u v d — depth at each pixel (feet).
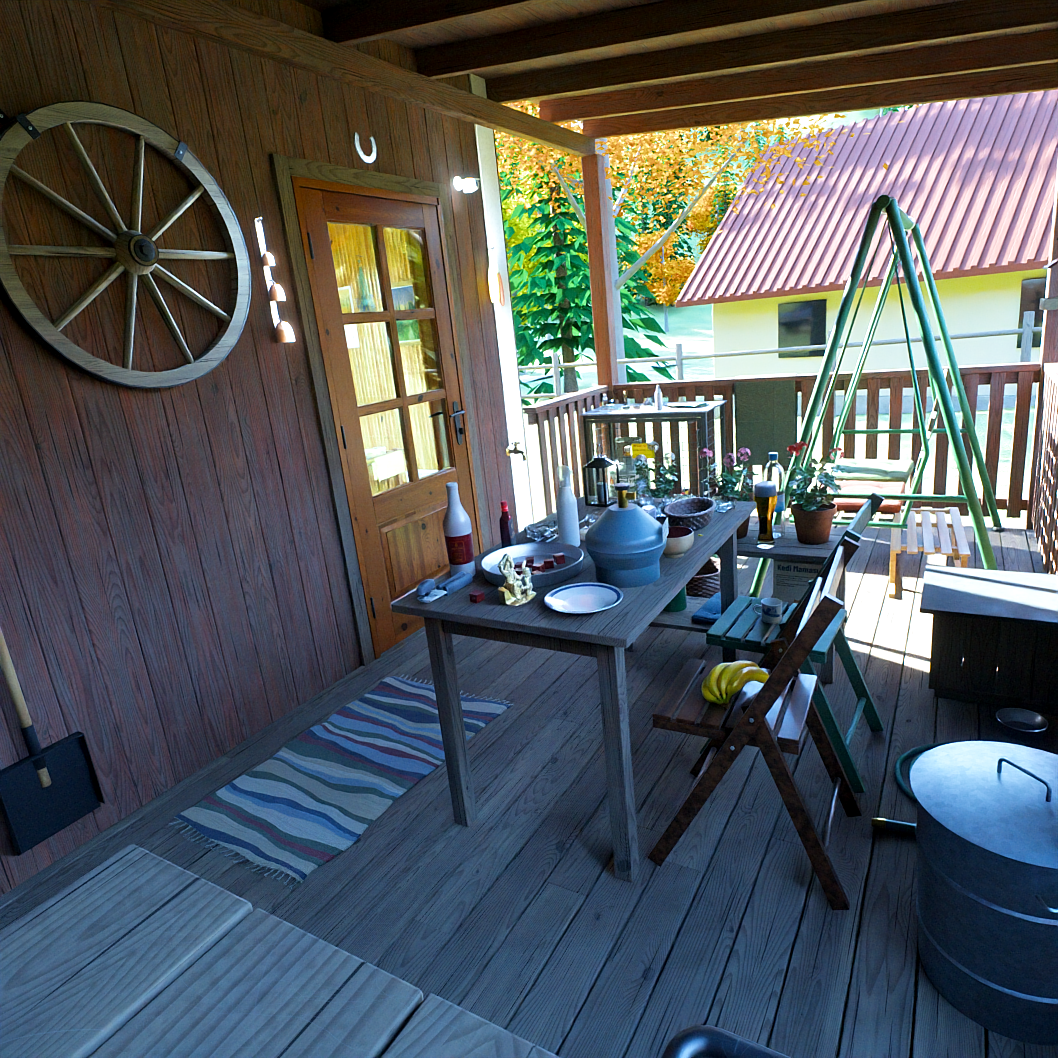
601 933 5.669
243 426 8.784
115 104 7.275
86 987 0.973
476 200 12.648
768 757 5.545
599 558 6.181
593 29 9.642
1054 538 10.276
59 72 6.818
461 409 12.497
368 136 10.321
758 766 7.498
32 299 6.725
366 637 10.757
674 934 5.590
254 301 8.822
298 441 9.528
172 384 7.717
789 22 9.904
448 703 6.663
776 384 15.174
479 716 8.994
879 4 9.265
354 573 10.467
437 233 11.672
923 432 9.859
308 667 9.893
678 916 5.752
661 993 5.119
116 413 7.453
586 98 13.785
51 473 6.949
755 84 12.276
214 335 8.377
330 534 10.109
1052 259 12.259
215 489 8.499
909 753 7.366
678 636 10.662
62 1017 0.932
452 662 6.651
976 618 7.796
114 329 7.389
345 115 9.939
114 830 7.560
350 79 9.747
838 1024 4.772
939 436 13.935
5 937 1.075
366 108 10.268
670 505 7.890
